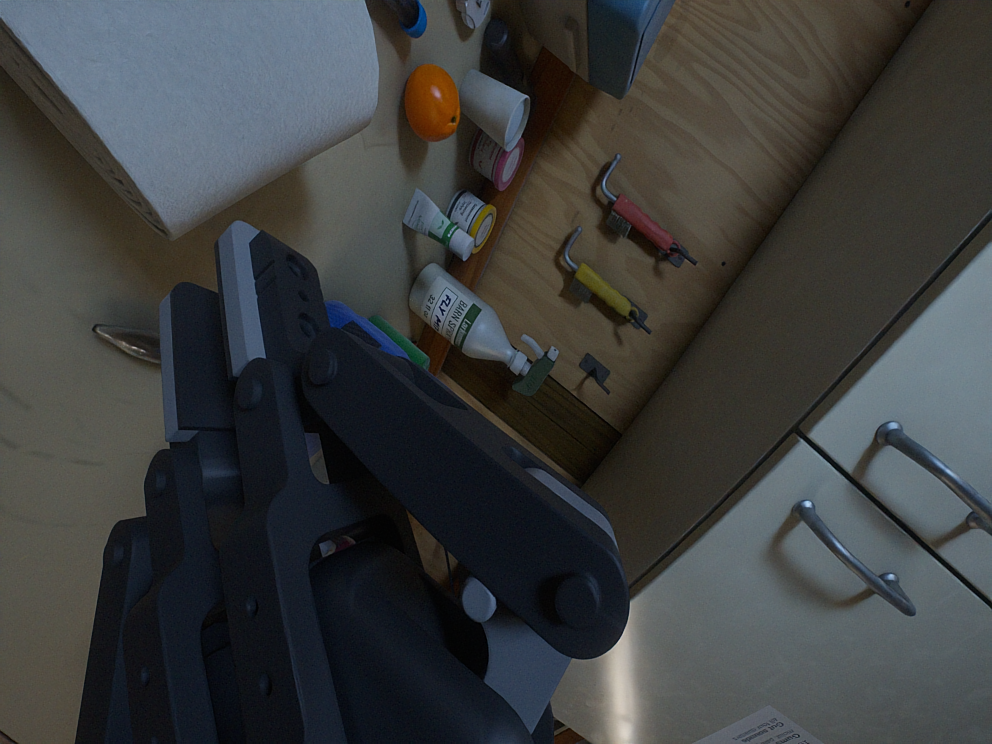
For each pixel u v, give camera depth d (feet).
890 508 0.801
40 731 0.707
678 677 1.210
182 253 0.554
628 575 1.234
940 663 0.889
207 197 0.335
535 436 2.243
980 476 0.712
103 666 0.166
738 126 1.427
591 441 2.141
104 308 0.475
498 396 2.227
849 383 0.761
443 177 1.358
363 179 0.922
